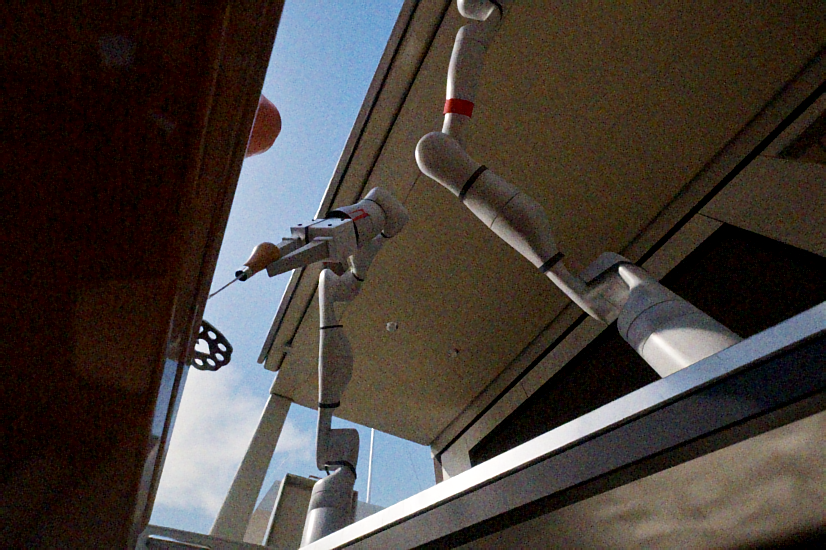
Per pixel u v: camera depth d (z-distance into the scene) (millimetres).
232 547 976
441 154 597
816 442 229
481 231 1616
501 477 248
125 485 225
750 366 186
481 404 2246
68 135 106
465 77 597
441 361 2103
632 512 283
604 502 272
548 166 1452
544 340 1952
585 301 496
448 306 1864
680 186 1510
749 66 1261
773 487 263
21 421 187
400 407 2349
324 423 727
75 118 104
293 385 2221
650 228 1609
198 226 133
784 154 1238
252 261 319
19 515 249
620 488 260
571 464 218
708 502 275
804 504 280
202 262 160
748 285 1618
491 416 2100
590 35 1201
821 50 1250
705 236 1353
